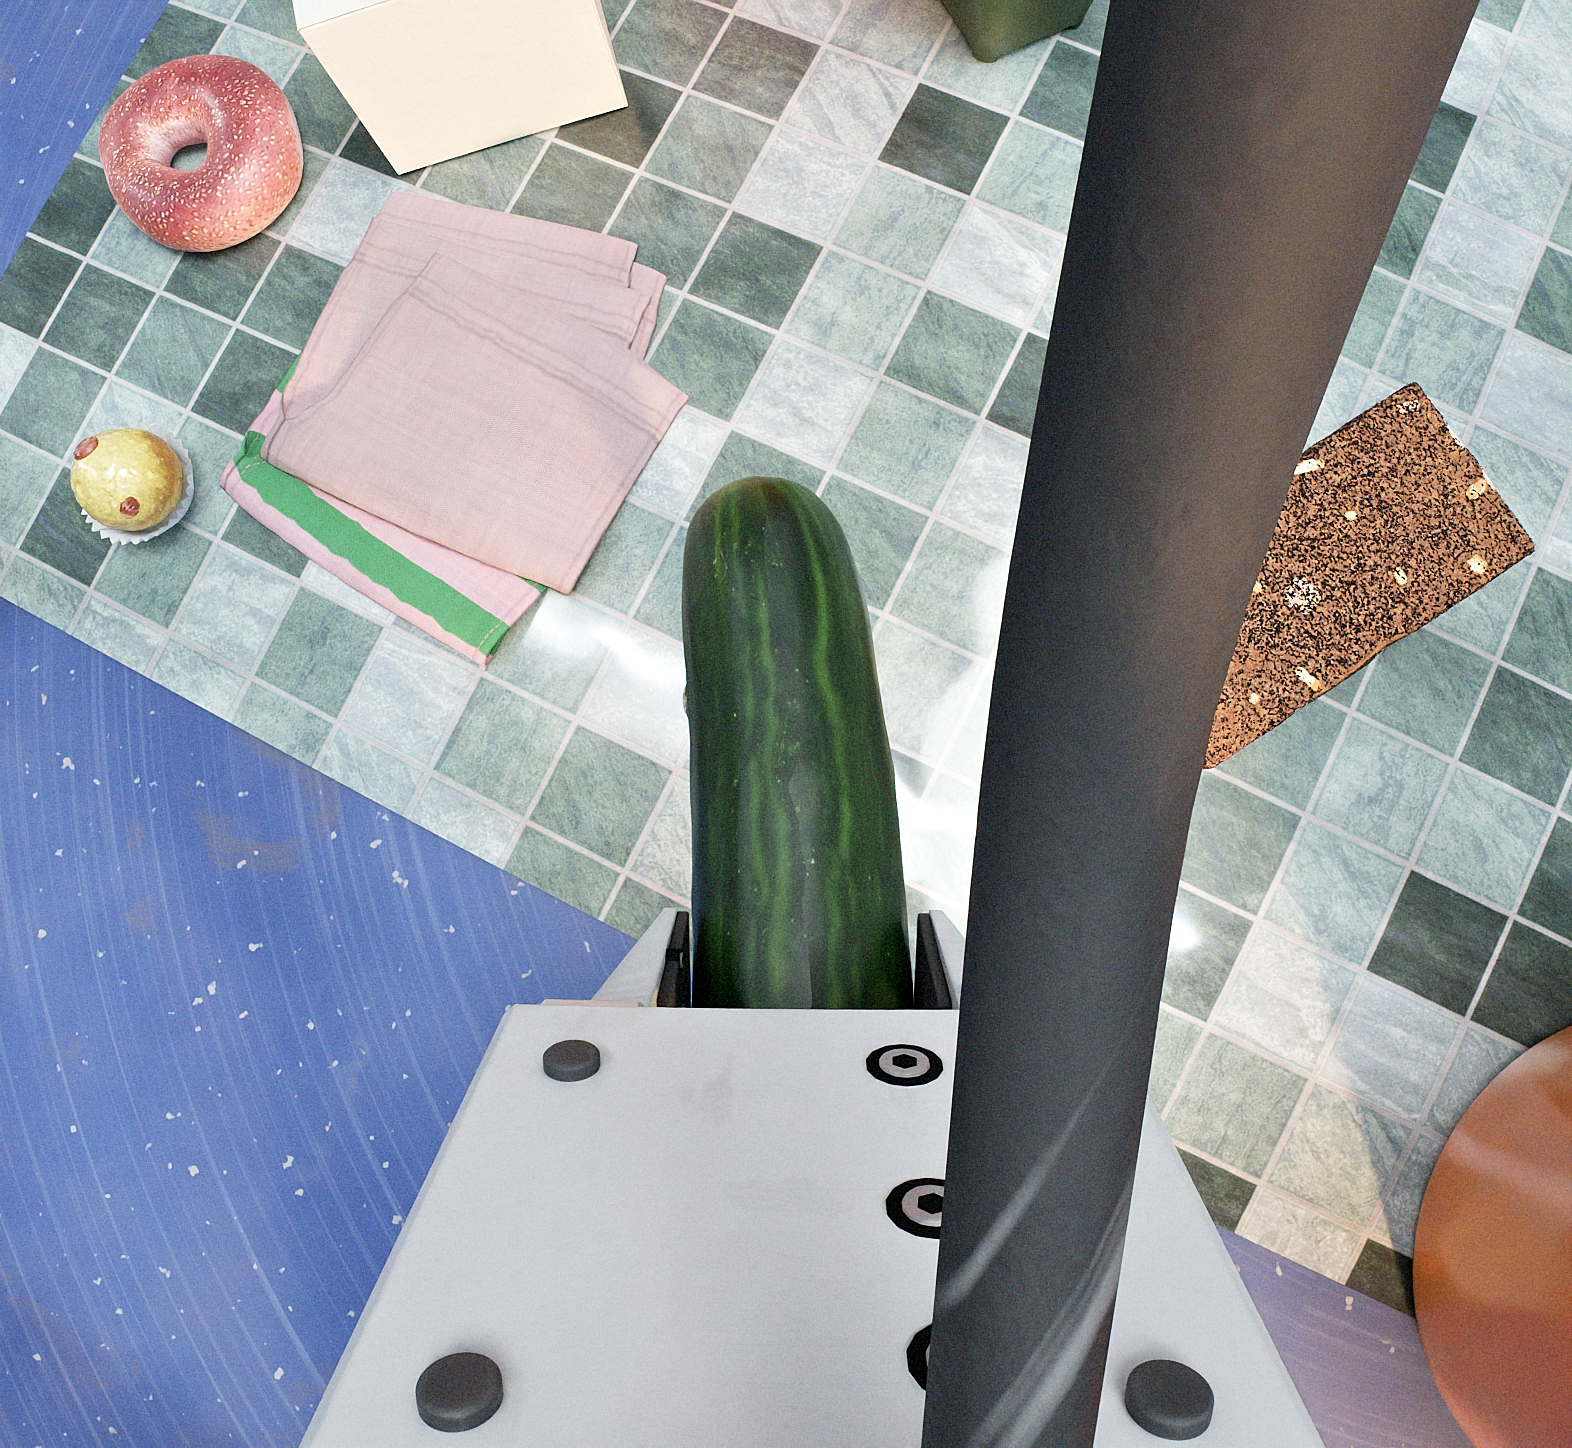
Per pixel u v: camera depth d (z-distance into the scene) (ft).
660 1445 0.242
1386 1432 1.233
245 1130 1.381
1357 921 1.299
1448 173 1.390
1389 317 1.375
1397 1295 1.247
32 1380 1.367
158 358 1.507
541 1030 0.418
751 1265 0.299
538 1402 0.253
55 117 1.574
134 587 1.471
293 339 1.492
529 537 1.370
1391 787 1.313
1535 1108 1.113
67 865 1.439
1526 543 1.279
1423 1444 1.228
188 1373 1.352
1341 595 1.290
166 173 1.456
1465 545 1.285
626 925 1.368
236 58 1.483
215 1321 1.357
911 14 1.474
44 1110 1.405
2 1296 1.382
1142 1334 0.272
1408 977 1.287
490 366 1.404
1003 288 1.419
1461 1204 1.142
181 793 1.437
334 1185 1.364
